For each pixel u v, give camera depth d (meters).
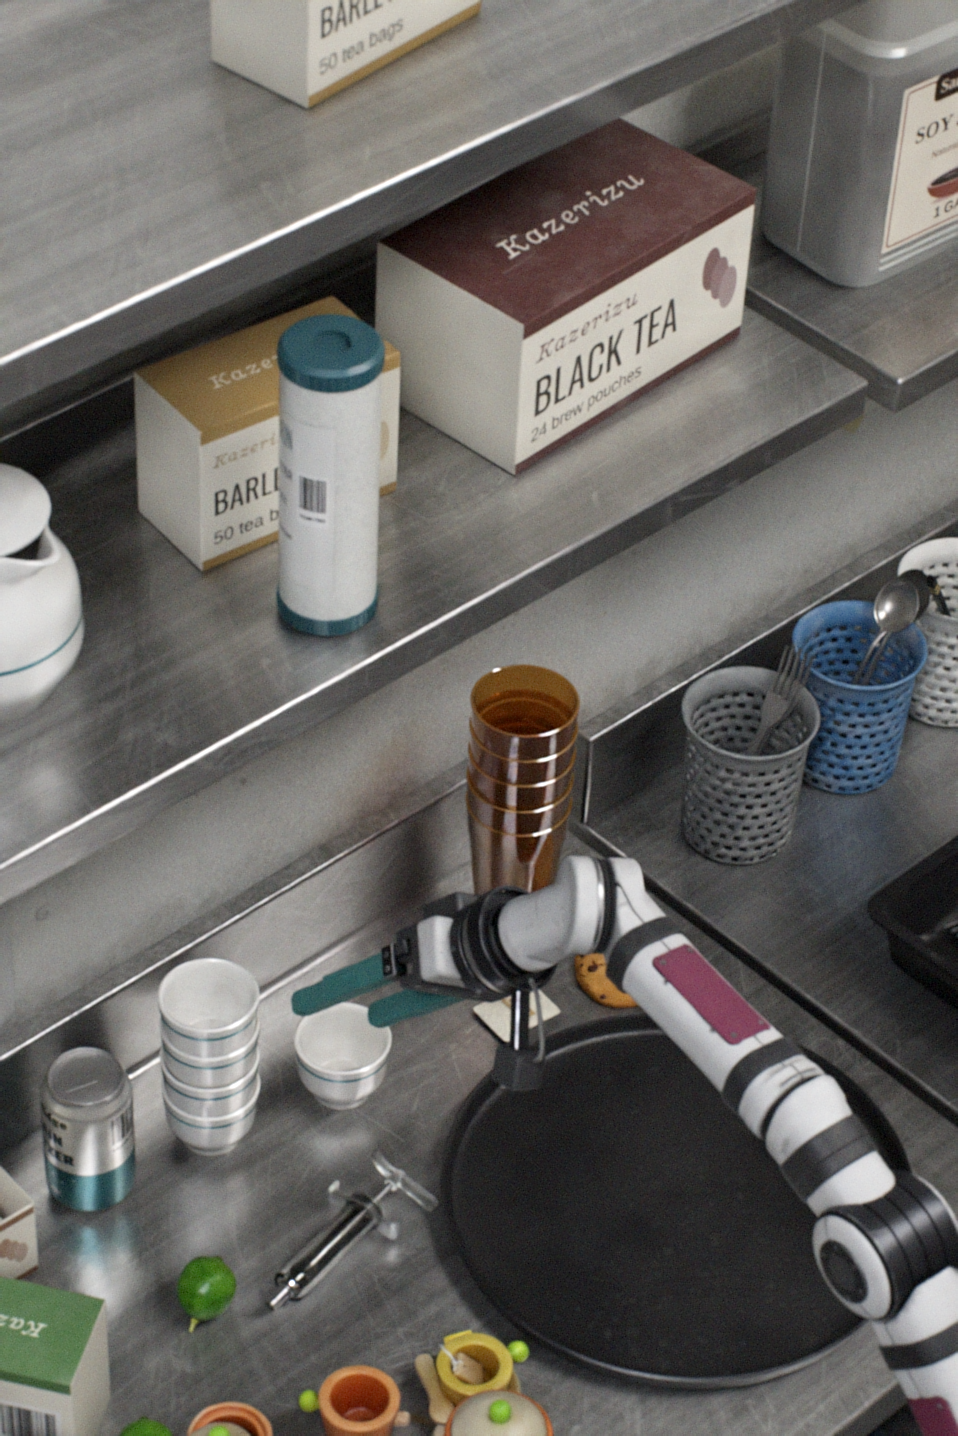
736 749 2.928
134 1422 2.267
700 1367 2.365
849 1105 2.556
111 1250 2.428
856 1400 2.355
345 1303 2.401
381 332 2.192
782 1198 2.486
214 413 2.019
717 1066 1.977
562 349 2.133
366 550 2.004
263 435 2.041
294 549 1.997
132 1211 2.457
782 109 2.376
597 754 2.799
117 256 1.735
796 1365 2.355
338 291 2.280
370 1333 2.382
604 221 2.178
